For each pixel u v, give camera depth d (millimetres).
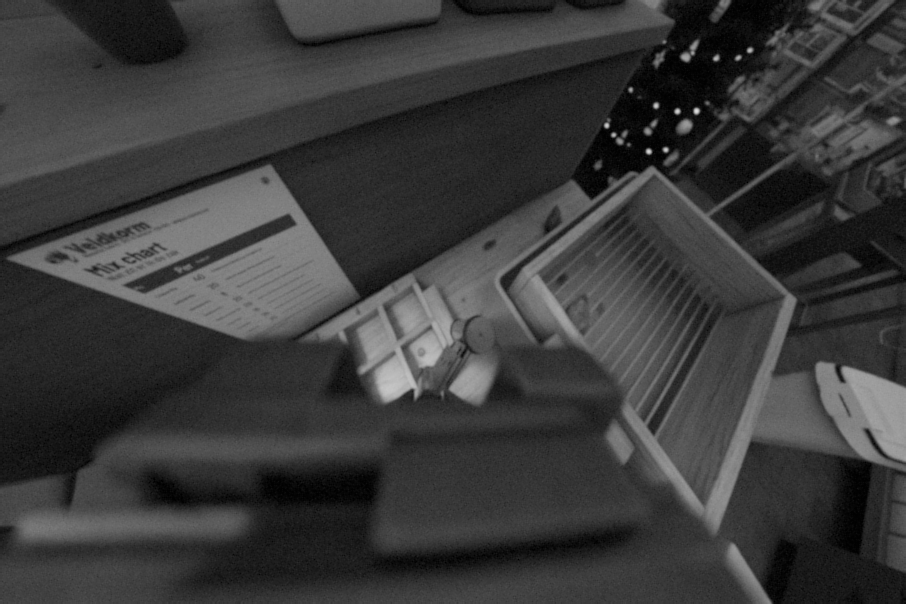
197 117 107
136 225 120
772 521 1052
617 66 297
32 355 132
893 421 696
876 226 821
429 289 327
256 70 128
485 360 325
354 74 137
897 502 989
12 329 118
